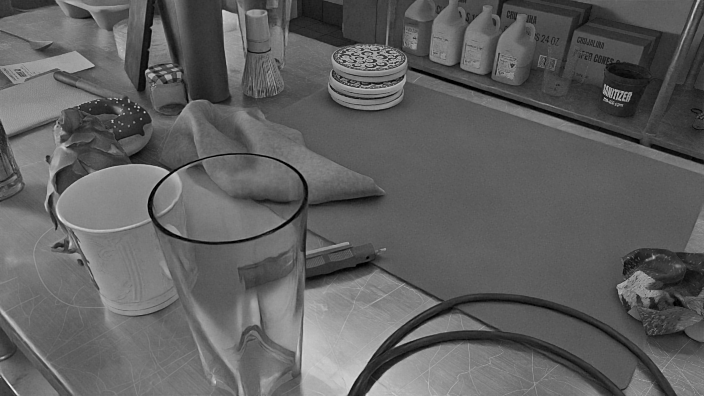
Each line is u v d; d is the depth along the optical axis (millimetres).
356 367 382
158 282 404
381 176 576
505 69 2406
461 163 600
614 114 2200
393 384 371
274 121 671
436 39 2567
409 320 410
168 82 651
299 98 732
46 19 976
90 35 914
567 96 2353
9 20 968
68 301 427
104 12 880
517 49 2336
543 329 409
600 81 2420
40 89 731
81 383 367
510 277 454
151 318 414
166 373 375
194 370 377
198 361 383
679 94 2393
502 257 475
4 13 1913
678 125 2153
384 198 543
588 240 496
